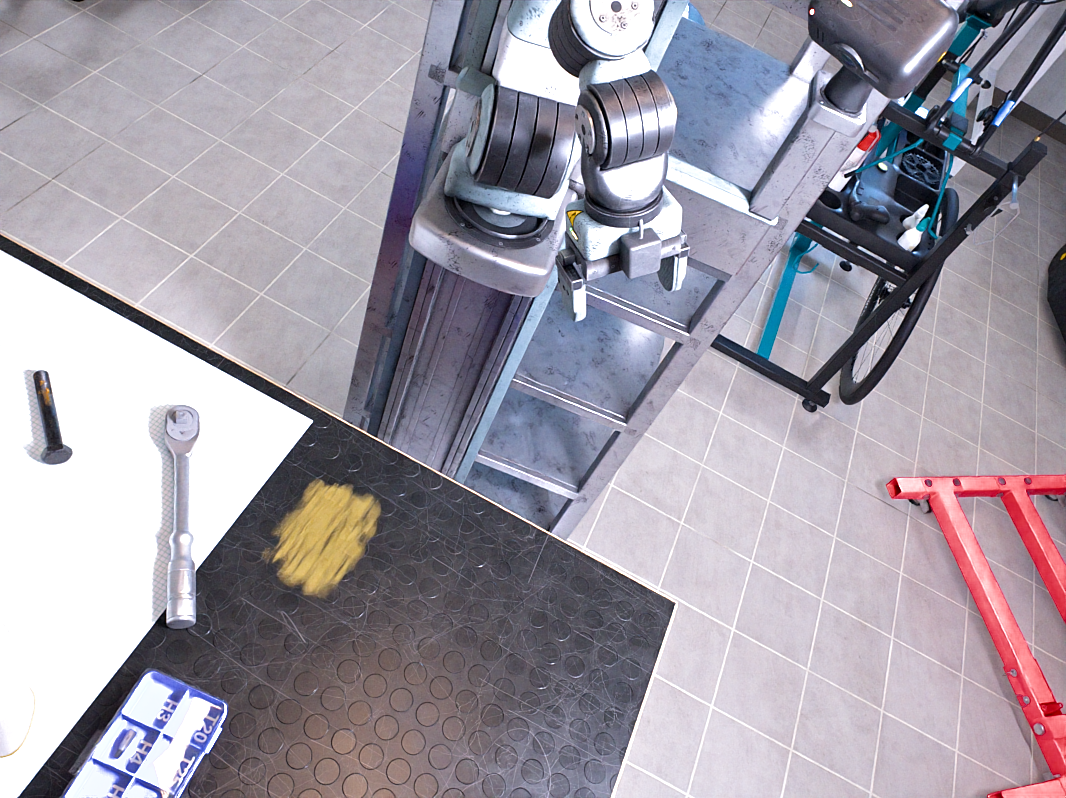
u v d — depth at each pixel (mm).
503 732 907
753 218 1056
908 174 2480
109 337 1027
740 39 3847
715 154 1153
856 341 2388
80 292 1050
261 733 835
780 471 2452
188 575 874
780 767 1944
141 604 868
